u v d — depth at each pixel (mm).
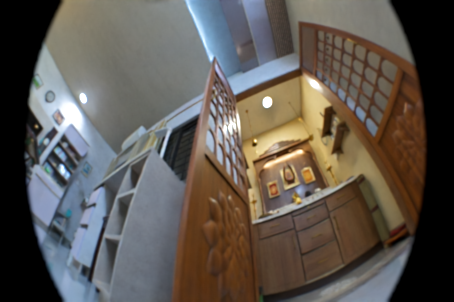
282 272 983
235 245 519
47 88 1264
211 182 546
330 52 1086
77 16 1119
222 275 374
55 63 1410
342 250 802
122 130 3026
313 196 1621
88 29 1392
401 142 344
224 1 1602
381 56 380
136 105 2656
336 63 1051
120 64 2044
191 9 1763
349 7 553
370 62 577
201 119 637
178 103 2733
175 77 2394
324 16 919
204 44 2154
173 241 676
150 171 663
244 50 2089
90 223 689
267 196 2102
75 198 1891
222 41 2138
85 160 2400
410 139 274
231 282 402
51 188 1181
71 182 1866
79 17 1155
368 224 752
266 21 1782
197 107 2303
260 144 2849
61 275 214
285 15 1683
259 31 1891
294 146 2284
